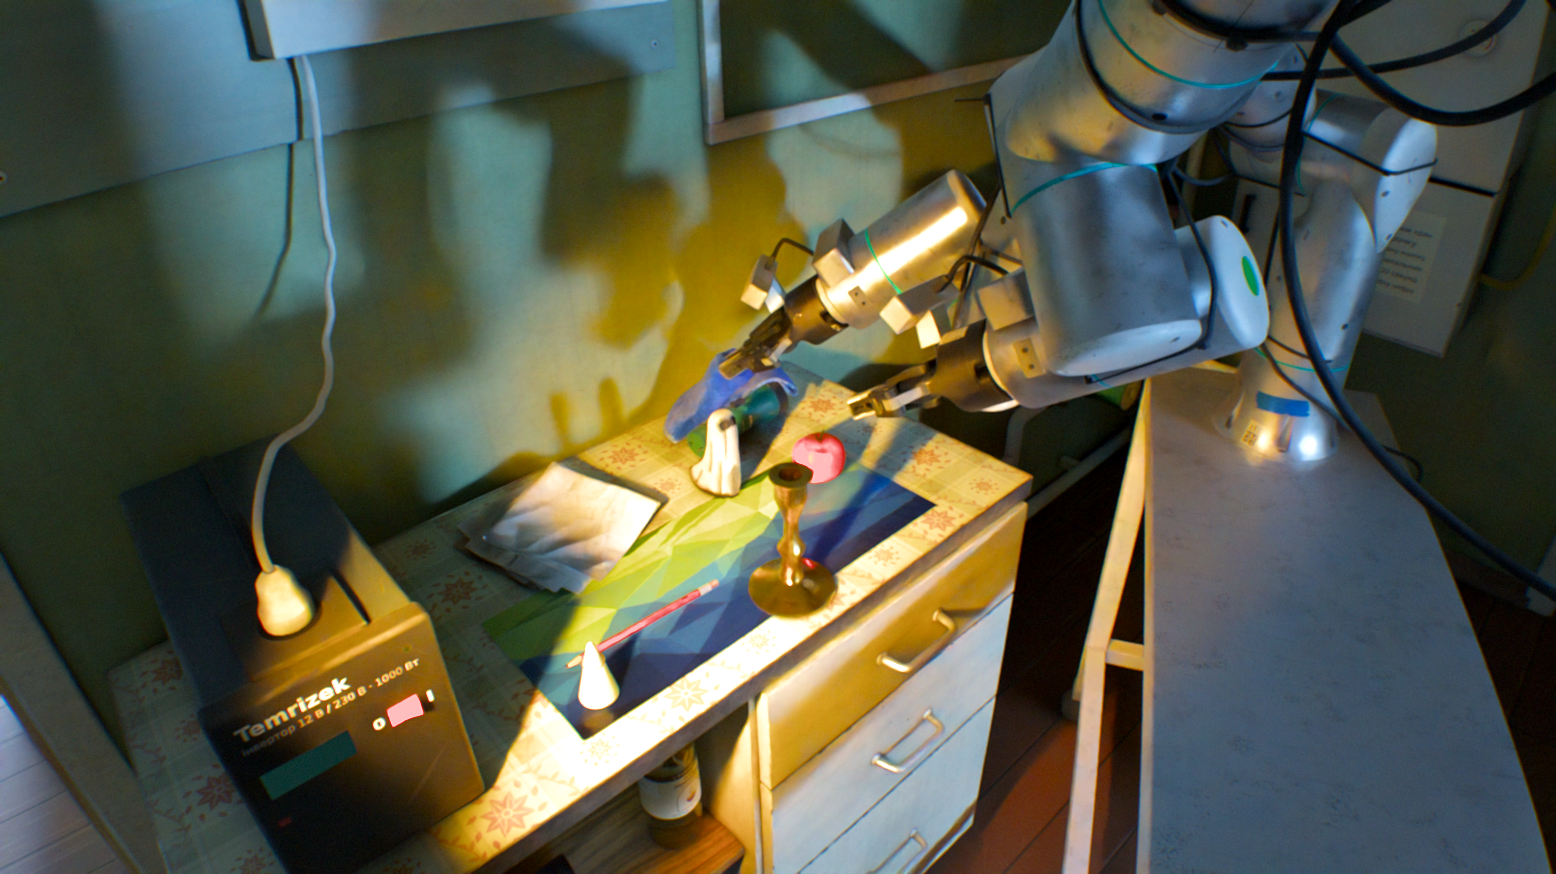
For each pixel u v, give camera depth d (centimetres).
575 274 104.7
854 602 87.3
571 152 98.4
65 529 75.9
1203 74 39.8
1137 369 64.6
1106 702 169.4
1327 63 154.3
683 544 95.6
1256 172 99.8
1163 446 109.4
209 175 74.4
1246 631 81.7
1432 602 83.4
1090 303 54.7
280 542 65.8
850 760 98.1
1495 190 140.8
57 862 139.7
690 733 75.7
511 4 79.0
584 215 102.6
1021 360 68.9
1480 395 178.6
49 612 77.2
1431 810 63.5
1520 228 161.7
